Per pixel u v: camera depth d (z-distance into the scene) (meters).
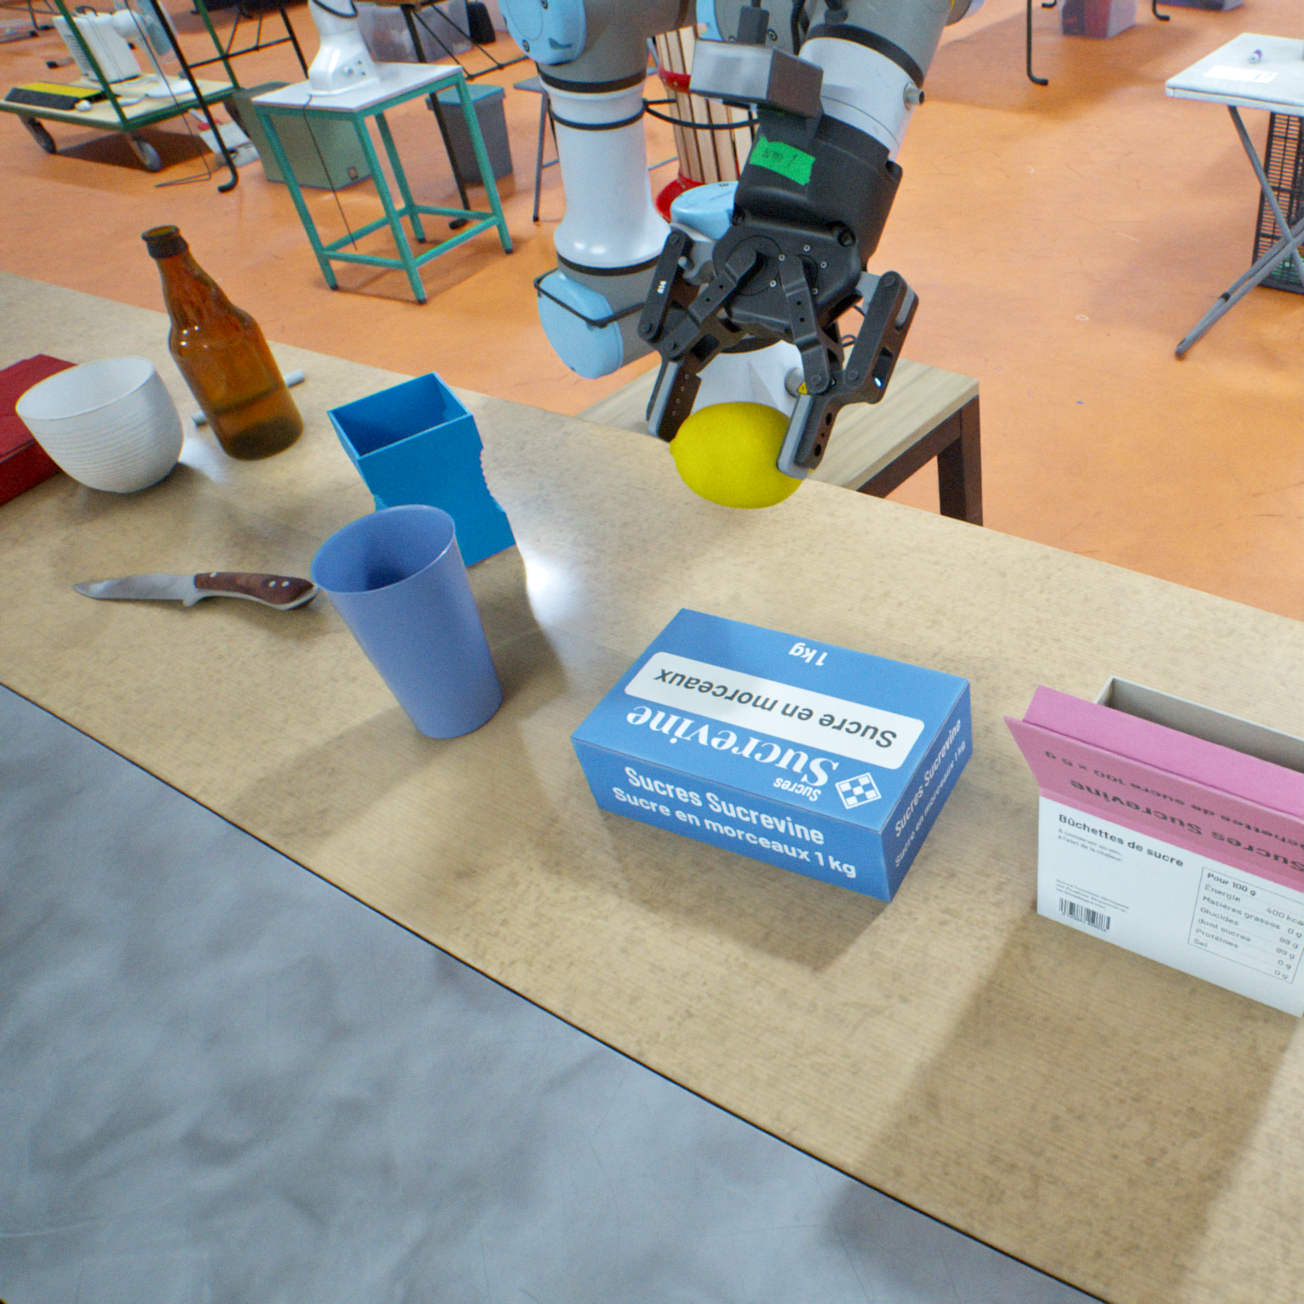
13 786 0.583
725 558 0.715
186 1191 0.423
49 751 0.602
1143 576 0.696
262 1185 0.425
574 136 0.721
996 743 0.598
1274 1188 0.428
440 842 0.553
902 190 3.705
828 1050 0.473
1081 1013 0.485
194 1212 0.417
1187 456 2.472
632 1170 0.435
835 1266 0.409
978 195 3.657
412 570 0.588
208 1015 0.481
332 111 2.786
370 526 0.562
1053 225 3.453
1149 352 2.825
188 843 0.553
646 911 0.524
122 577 0.722
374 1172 0.431
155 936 0.511
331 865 0.543
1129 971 0.499
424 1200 0.423
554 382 2.781
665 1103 0.455
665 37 2.359
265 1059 0.466
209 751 0.601
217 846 0.551
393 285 3.297
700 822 0.540
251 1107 0.450
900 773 0.511
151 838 0.555
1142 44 5.227
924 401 1.041
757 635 0.579
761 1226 0.420
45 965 0.499
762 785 0.507
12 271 3.566
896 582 0.694
